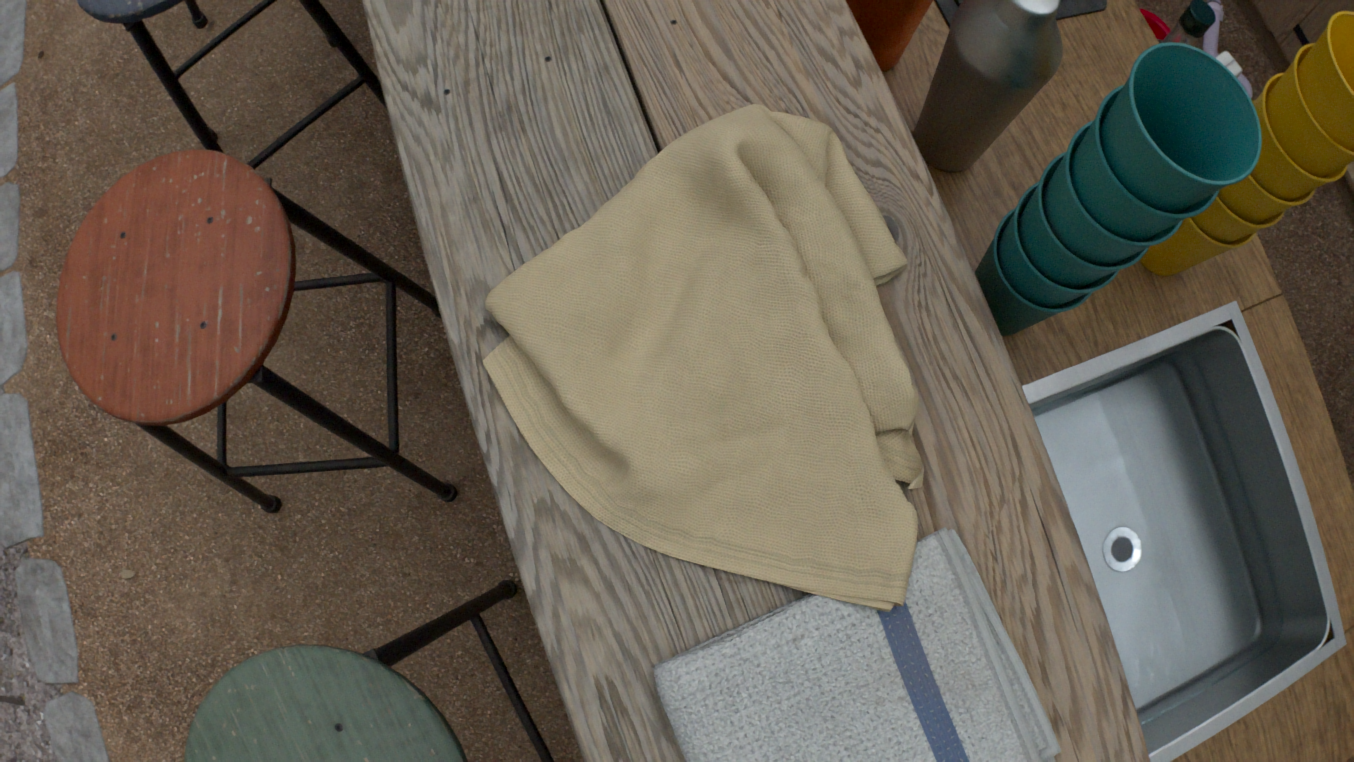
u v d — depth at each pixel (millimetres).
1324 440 784
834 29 683
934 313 633
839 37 681
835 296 611
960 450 612
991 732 550
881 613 567
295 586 1614
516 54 672
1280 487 790
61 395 1679
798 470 598
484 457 606
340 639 1595
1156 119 531
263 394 1692
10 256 1740
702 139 612
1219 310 808
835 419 593
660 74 670
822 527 583
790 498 595
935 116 760
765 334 604
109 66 1858
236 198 983
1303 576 776
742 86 669
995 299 723
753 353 604
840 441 592
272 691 865
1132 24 880
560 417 609
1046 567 596
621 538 595
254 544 1628
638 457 578
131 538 1619
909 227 647
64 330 943
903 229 647
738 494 598
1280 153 563
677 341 602
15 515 1613
